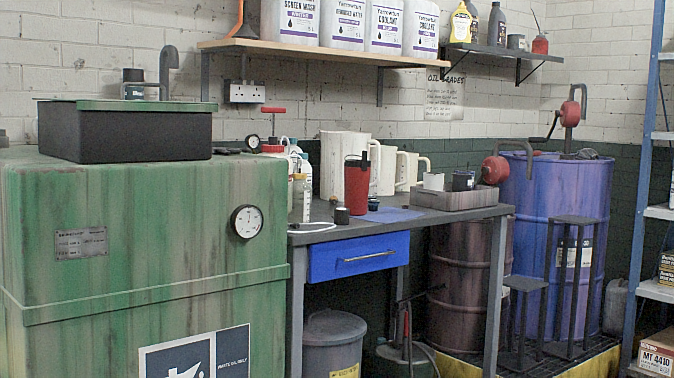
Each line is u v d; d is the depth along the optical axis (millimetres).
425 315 3015
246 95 2262
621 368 2861
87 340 1341
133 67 2023
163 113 1426
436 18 2592
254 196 1581
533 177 2972
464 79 3128
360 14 2317
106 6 1940
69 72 1892
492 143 3353
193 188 1466
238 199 1551
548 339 3021
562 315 3005
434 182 2313
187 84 2155
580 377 2769
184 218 1460
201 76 2181
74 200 1288
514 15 3347
